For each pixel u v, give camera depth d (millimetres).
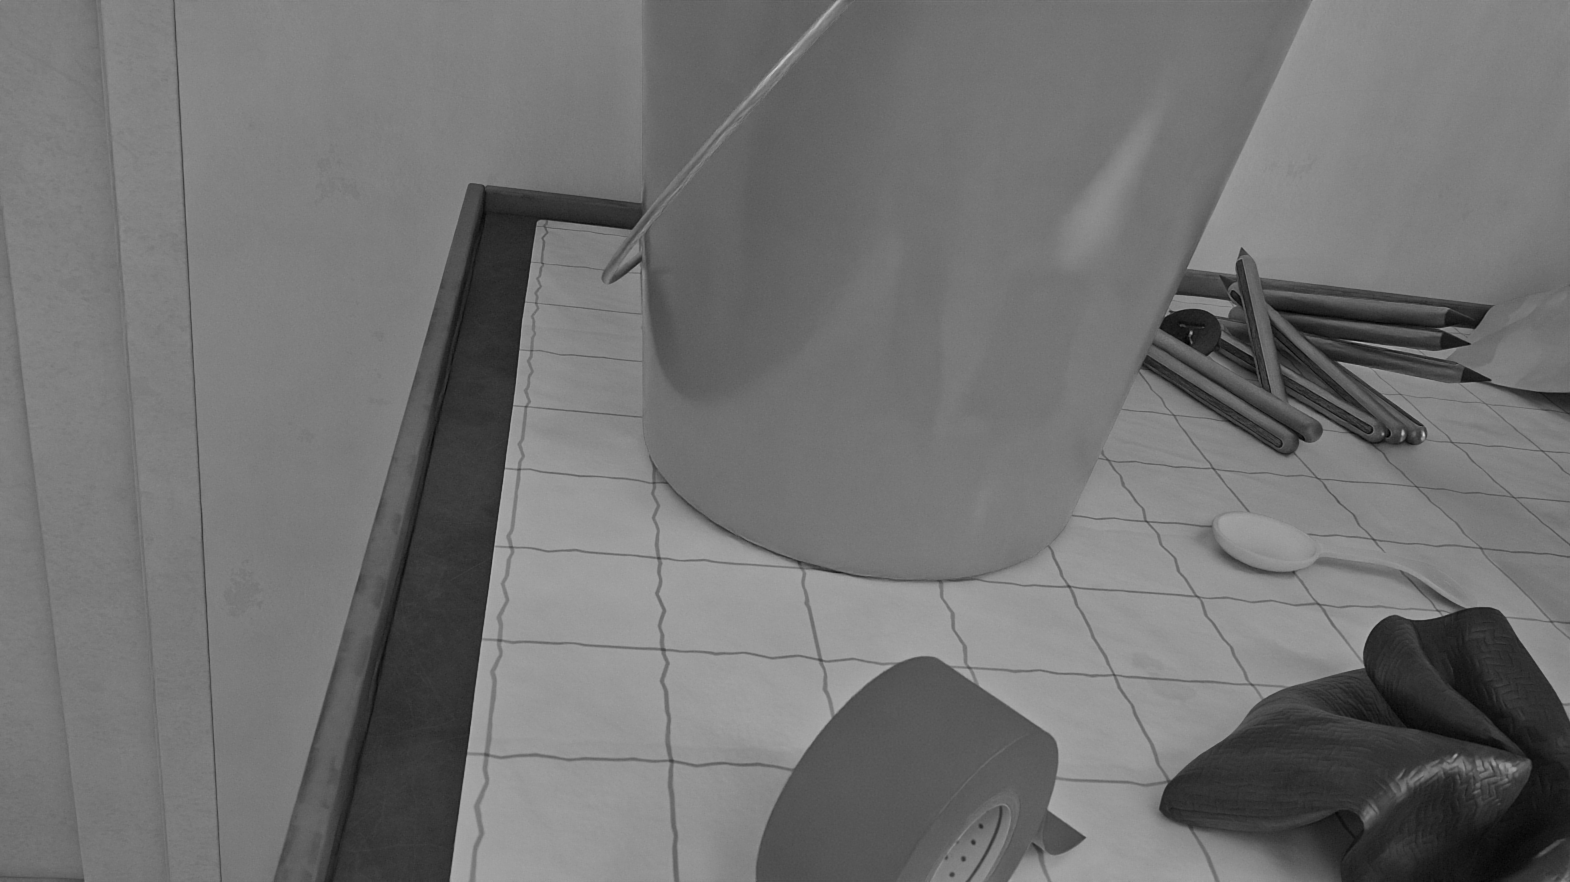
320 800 345
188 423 835
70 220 826
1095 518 566
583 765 387
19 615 975
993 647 473
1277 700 435
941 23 375
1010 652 472
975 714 315
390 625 437
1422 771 370
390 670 411
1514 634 437
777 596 478
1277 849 405
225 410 834
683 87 436
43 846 1086
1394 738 380
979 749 305
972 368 440
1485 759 380
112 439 902
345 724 371
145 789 1054
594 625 446
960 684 328
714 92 423
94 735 1023
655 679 426
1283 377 719
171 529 871
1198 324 735
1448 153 841
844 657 453
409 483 483
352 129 757
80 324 860
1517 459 696
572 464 534
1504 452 700
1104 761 428
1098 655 479
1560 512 648
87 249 836
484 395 574
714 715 415
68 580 953
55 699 1015
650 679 426
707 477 498
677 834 370
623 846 363
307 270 795
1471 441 706
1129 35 379
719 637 452
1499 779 382
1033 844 390
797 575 492
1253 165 830
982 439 459
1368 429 678
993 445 462
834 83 394
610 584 468
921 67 383
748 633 456
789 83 401
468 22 735
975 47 377
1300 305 756
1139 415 665
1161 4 376
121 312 826
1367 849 378
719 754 401
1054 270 423
